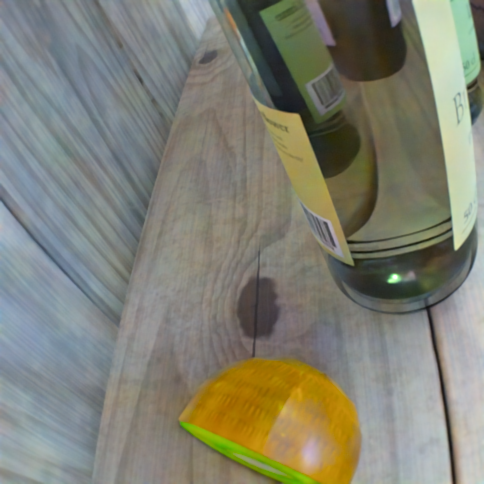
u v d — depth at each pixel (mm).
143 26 379
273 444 107
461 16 182
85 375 219
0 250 183
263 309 205
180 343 209
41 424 178
